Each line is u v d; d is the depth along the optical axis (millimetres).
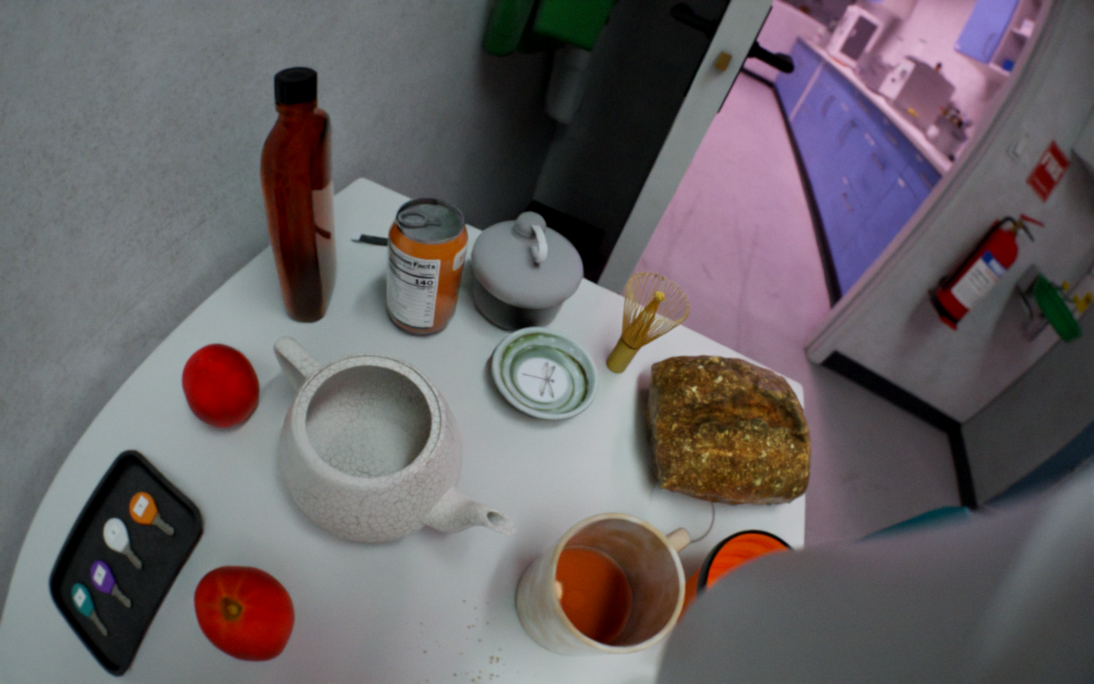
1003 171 1020
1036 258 1115
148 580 187
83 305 218
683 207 2285
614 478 369
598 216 1692
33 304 163
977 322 1376
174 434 265
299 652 209
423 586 268
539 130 1330
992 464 1393
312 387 257
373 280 429
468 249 500
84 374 232
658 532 249
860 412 1661
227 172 334
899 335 1556
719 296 1863
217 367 264
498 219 1378
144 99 210
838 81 3068
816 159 3021
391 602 254
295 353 273
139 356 299
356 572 259
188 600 196
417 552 282
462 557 290
